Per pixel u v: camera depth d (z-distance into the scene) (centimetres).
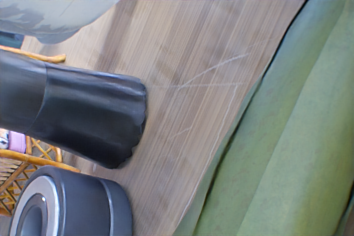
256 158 16.4
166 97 26.6
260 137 16.5
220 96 23.8
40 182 27.2
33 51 39.0
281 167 16.1
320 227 16.4
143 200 26.4
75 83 26.6
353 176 16.9
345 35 16.4
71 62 34.5
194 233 17.0
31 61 26.3
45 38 5.9
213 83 24.3
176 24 27.2
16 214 28.4
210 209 16.9
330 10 16.7
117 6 31.7
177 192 24.7
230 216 16.4
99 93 26.8
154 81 27.6
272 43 22.2
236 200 16.4
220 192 16.8
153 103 27.3
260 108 16.8
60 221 25.2
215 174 17.3
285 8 22.0
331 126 16.2
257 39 22.8
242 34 23.6
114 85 27.3
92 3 5.5
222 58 24.2
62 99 26.2
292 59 16.8
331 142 16.2
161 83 27.1
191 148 24.6
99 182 27.1
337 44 16.4
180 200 24.4
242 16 23.8
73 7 5.4
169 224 24.7
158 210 25.4
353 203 17.4
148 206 26.0
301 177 16.1
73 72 26.9
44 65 26.5
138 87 27.8
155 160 26.3
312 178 16.1
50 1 5.1
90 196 26.1
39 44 38.5
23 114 25.9
